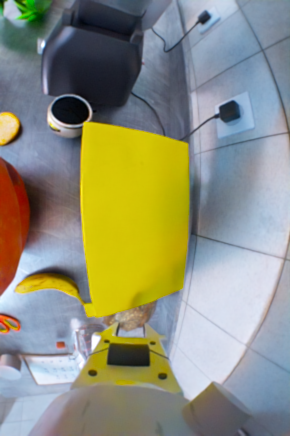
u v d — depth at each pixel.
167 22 0.318
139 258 0.200
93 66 0.164
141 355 0.074
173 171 0.214
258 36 0.112
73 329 0.302
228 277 0.248
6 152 0.205
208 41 0.216
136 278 0.201
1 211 0.102
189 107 0.308
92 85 0.210
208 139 0.289
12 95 0.182
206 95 0.273
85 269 0.312
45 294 0.268
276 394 0.085
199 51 0.253
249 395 0.125
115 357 0.071
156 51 0.330
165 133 0.379
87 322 0.321
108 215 0.174
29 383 0.217
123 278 0.191
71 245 0.293
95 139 0.155
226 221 0.260
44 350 0.259
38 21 0.139
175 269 0.237
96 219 0.167
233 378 0.174
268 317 0.161
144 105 0.338
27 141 0.224
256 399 0.108
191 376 0.284
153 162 0.196
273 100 0.145
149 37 0.308
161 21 0.315
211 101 0.264
